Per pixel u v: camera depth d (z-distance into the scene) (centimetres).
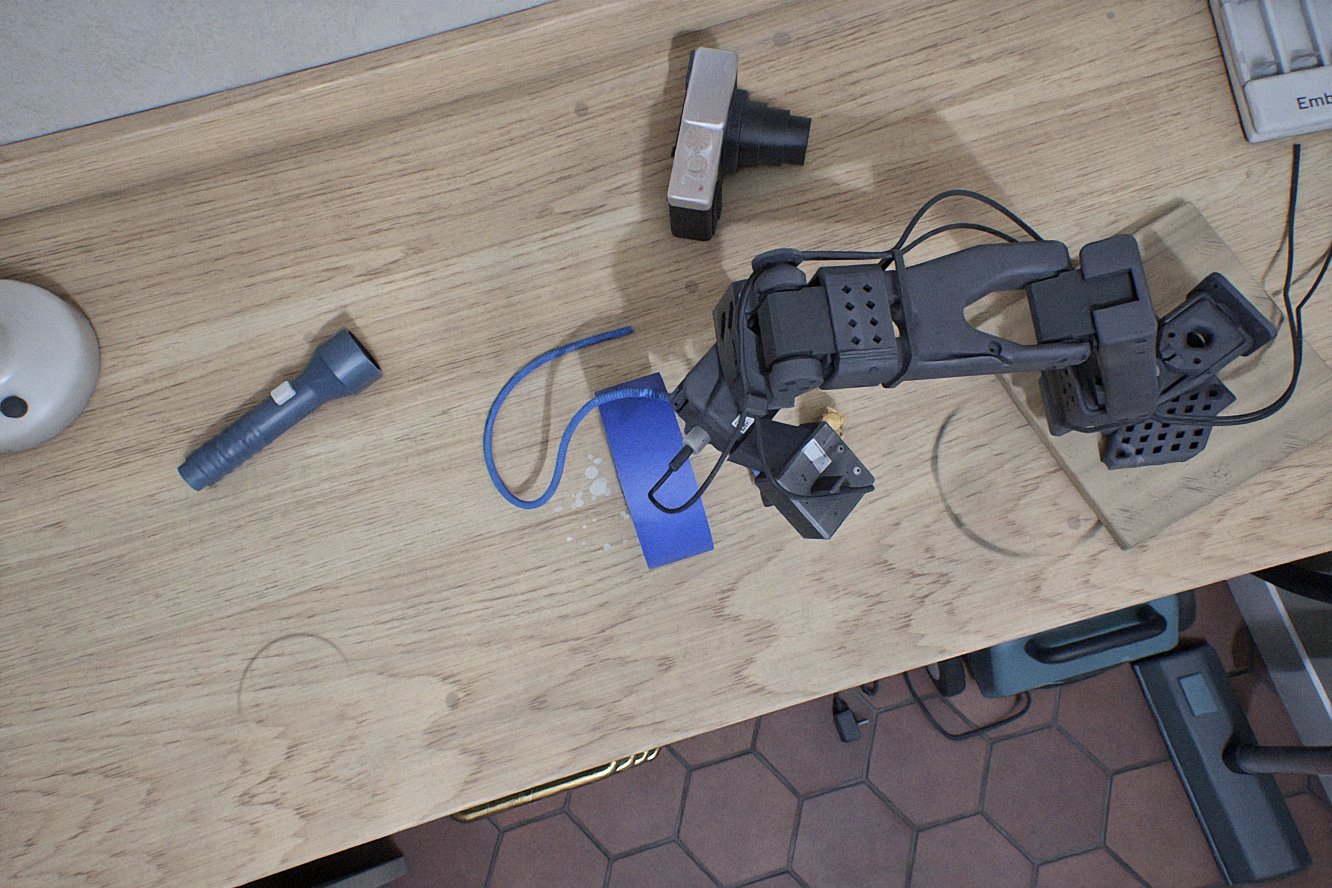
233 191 85.8
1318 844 155.2
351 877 137.4
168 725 76.5
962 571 76.4
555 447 79.8
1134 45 85.2
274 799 75.0
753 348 55.1
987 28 86.2
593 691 75.6
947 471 78.1
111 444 81.4
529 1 81.3
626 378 80.9
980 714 160.7
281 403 78.3
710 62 79.4
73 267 84.8
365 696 76.3
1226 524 76.4
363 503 79.5
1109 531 76.3
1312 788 156.8
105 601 78.7
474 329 82.3
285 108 82.0
